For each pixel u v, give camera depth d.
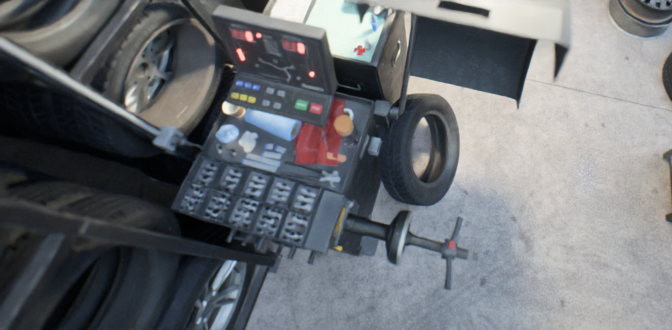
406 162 2.056
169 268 1.505
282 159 1.722
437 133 2.582
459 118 2.696
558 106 2.744
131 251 1.570
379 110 1.932
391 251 1.617
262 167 1.700
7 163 1.437
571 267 2.260
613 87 2.818
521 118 2.699
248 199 1.619
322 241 1.565
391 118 1.970
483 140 2.621
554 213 2.401
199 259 1.753
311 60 1.449
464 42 1.996
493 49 1.981
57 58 1.187
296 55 1.449
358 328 2.112
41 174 1.462
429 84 2.820
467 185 2.479
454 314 2.145
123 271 1.556
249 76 1.620
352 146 1.749
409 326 2.118
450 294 2.191
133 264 1.571
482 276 2.235
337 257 2.277
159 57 1.777
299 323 2.121
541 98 2.772
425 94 2.293
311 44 1.385
